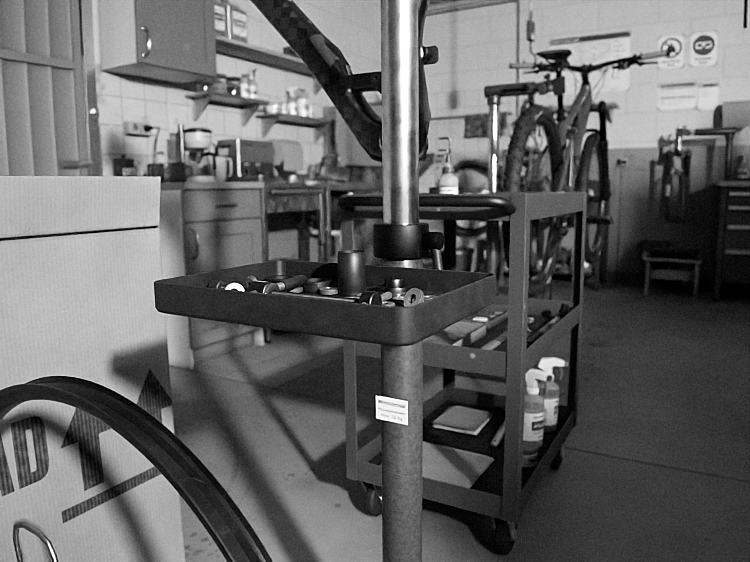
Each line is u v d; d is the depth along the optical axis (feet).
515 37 17.751
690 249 15.245
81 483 3.444
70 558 3.399
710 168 15.559
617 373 8.774
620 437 6.503
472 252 18.801
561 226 7.238
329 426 6.976
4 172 8.225
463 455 5.104
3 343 3.005
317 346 10.590
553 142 7.745
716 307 13.433
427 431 5.723
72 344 3.357
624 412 7.233
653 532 4.651
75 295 3.353
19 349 3.082
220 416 7.309
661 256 14.880
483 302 2.058
